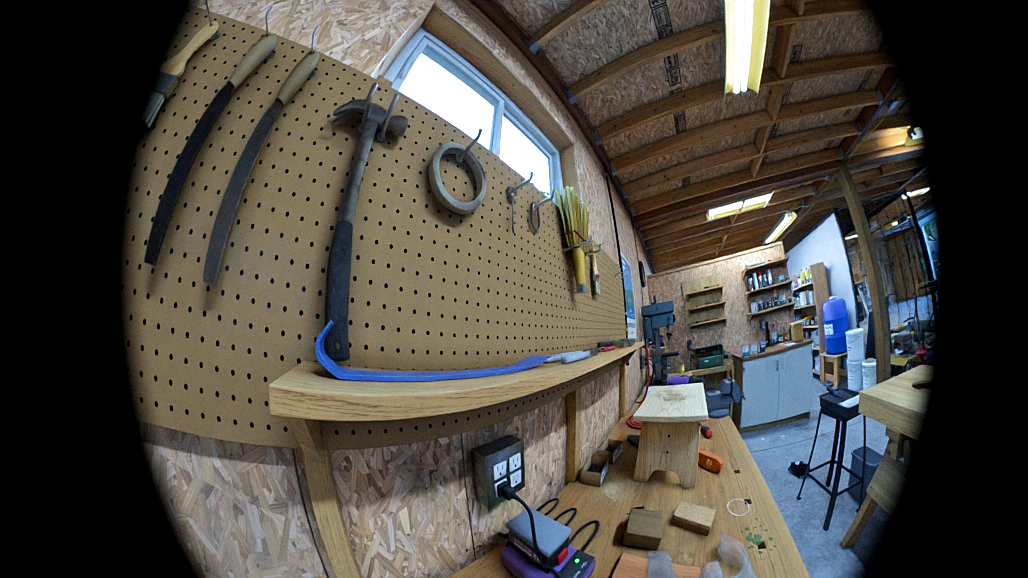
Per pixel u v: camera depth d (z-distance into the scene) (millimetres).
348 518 132
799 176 796
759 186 1253
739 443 394
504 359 411
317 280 164
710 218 2199
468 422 318
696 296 2437
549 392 513
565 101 1122
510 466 358
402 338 257
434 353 295
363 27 200
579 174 1075
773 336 1393
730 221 2226
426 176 318
